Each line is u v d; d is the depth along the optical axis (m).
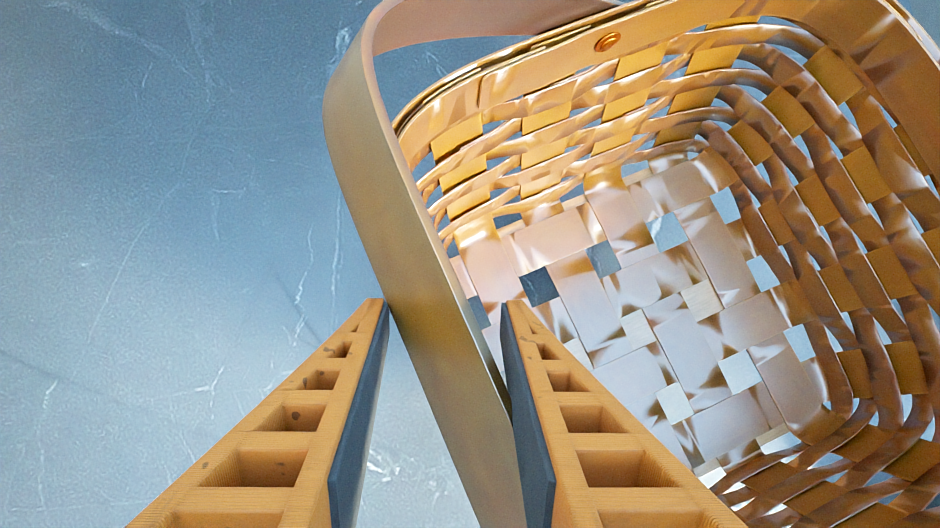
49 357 0.408
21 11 0.426
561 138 0.280
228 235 0.420
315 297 0.419
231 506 0.059
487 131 0.434
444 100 0.207
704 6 0.230
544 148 0.282
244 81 0.429
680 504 0.061
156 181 0.421
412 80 0.434
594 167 0.318
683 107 0.302
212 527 0.060
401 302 0.118
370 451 0.413
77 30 0.426
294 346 0.416
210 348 0.414
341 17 0.435
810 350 0.432
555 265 0.323
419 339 0.116
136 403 0.409
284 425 0.081
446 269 0.107
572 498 0.062
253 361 0.414
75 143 0.420
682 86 0.282
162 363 0.411
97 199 0.418
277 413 0.079
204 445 0.409
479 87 0.214
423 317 0.114
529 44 0.212
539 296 0.426
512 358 0.103
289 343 0.416
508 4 0.179
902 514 0.225
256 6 0.433
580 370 0.092
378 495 0.411
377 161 0.115
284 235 0.422
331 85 0.131
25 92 0.421
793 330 0.433
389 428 0.415
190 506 0.059
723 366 0.428
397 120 0.201
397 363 0.418
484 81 0.209
